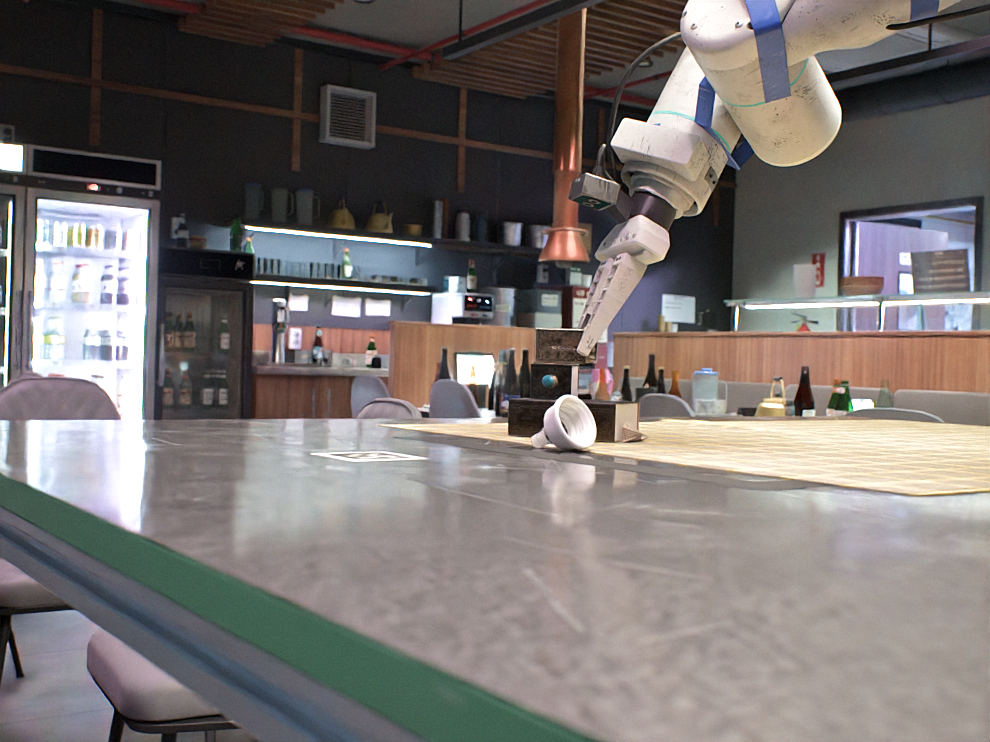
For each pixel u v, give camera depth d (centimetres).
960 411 445.5
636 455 98.8
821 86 113.6
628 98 787.1
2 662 253.6
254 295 676.9
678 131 116.9
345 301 711.0
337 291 707.9
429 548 47.6
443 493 67.2
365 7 619.8
